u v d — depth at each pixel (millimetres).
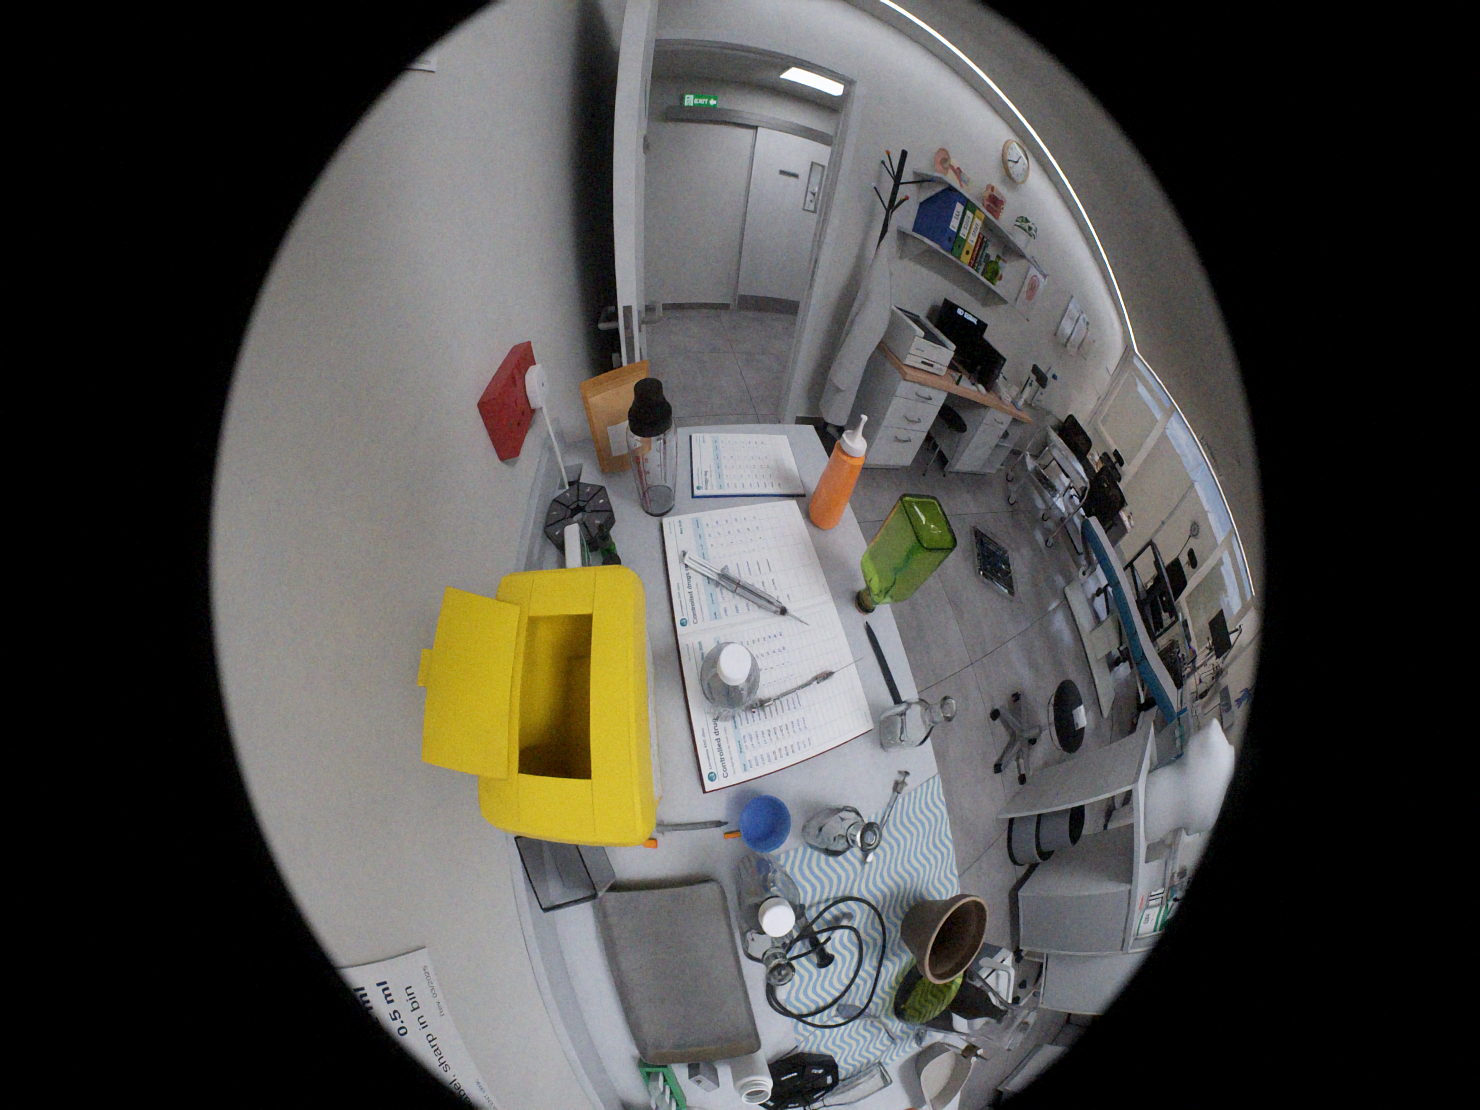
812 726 369
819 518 525
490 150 116
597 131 443
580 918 219
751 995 192
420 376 154
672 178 1957
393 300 91
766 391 2379
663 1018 158
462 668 162
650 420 377
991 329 1598
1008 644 1519
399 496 146
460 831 148
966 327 1458
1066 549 2206
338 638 72
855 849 303
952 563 1771
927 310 1531
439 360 178
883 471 2095
